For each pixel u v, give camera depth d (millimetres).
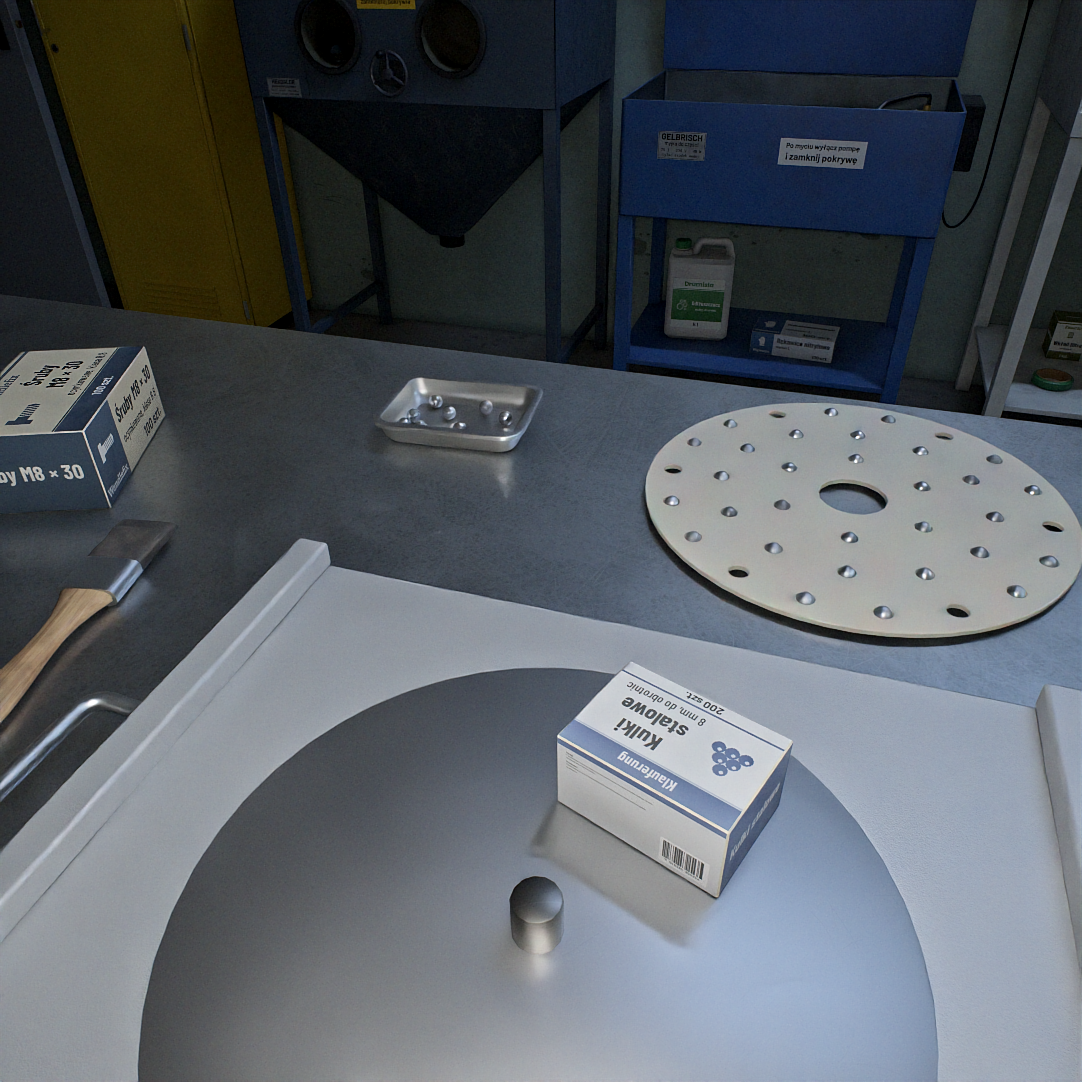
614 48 2574
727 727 389
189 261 3037
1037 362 2458
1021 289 2094
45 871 376
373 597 541
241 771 432
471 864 386
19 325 949
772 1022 329
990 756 433
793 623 534
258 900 373
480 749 439
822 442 699
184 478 683
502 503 648
